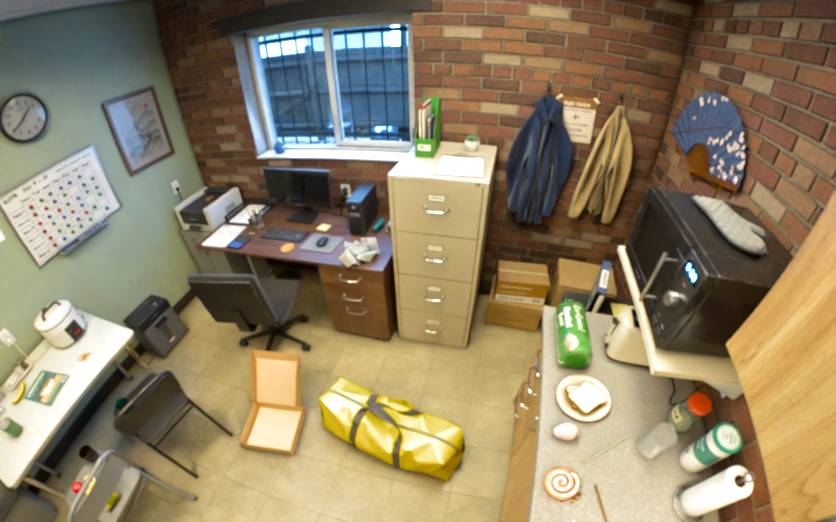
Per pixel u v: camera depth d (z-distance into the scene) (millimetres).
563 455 967
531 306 2380
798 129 636
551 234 2327
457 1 1447
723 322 674
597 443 986
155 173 2236
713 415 946
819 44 472
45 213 1467
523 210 2134
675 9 1138
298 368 1966
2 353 1279
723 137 1040
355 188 2465
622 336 1154
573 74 1574
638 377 1168
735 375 716
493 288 2535
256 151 2422
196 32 1785
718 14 914
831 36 418
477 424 1976
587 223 2184
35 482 1006
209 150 2494
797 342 401
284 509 1575
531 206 2074
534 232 2354
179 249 2648
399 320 2381
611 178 1832
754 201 893
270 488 1664
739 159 947
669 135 1560
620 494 844
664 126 1598
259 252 2166
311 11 1608
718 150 1084
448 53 1663
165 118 2168
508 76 1677
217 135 2382
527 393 1654
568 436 974
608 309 1844
